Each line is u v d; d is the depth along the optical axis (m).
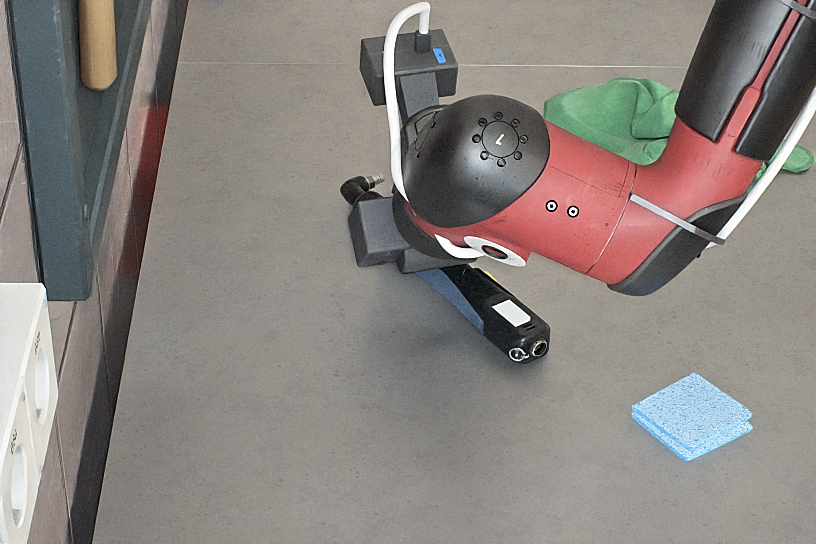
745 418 1.375
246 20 1.863
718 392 1.397
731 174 1.259
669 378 1.420
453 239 1.347
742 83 1.236
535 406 1.391
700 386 1.402
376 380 1.413
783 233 1.578
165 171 1.640
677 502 1.310
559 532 1.284
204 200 1.604
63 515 1.274
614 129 1.697
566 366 1.430
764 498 1.314
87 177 1.248
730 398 1.391
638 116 1.695
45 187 1.134
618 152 1.654
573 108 1.701
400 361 1.432
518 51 1.821
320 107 1.730
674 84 1.775
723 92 1.242
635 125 1.663
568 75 1.785
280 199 1.607
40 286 0.969
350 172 1.643
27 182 1.135
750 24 1.228
